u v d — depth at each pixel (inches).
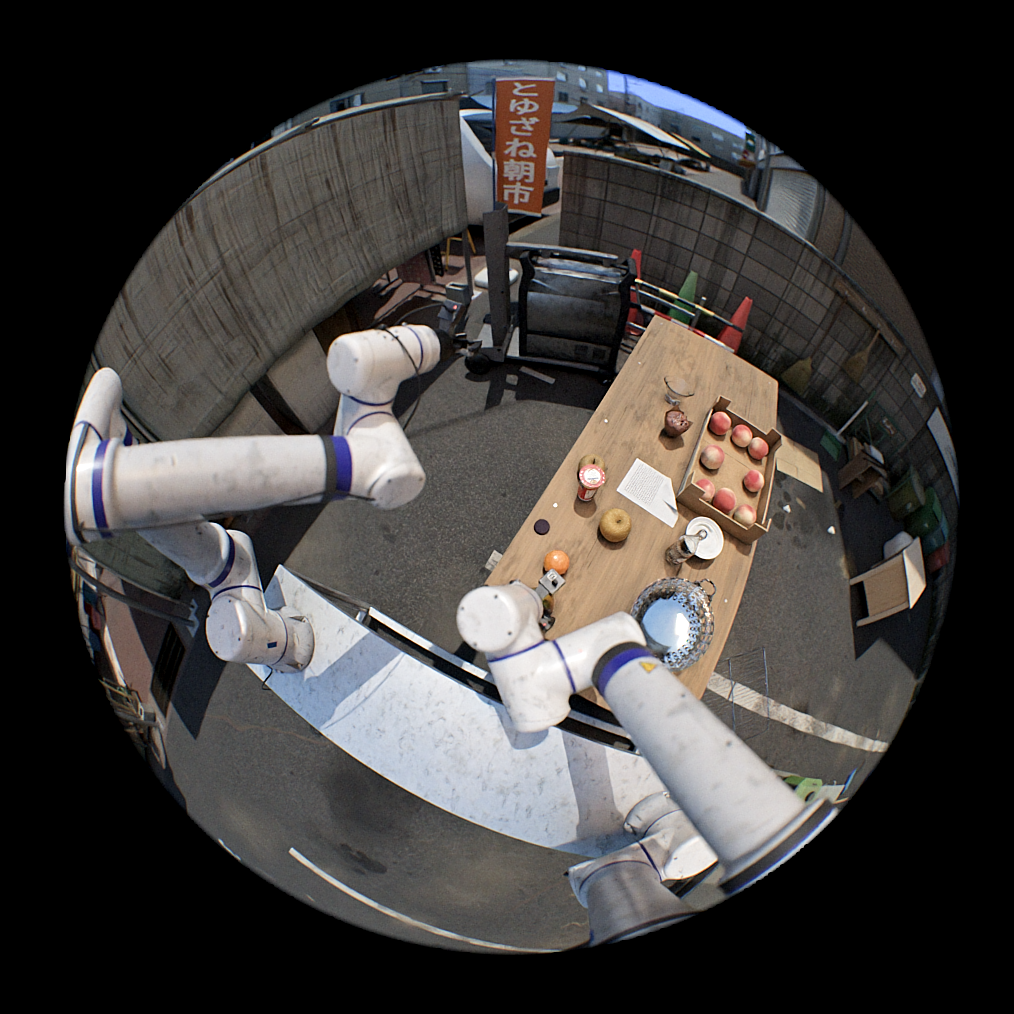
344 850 40.28
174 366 34.81
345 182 40.73
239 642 21.42
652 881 9.59
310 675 30.51
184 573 57.95
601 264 61.36
